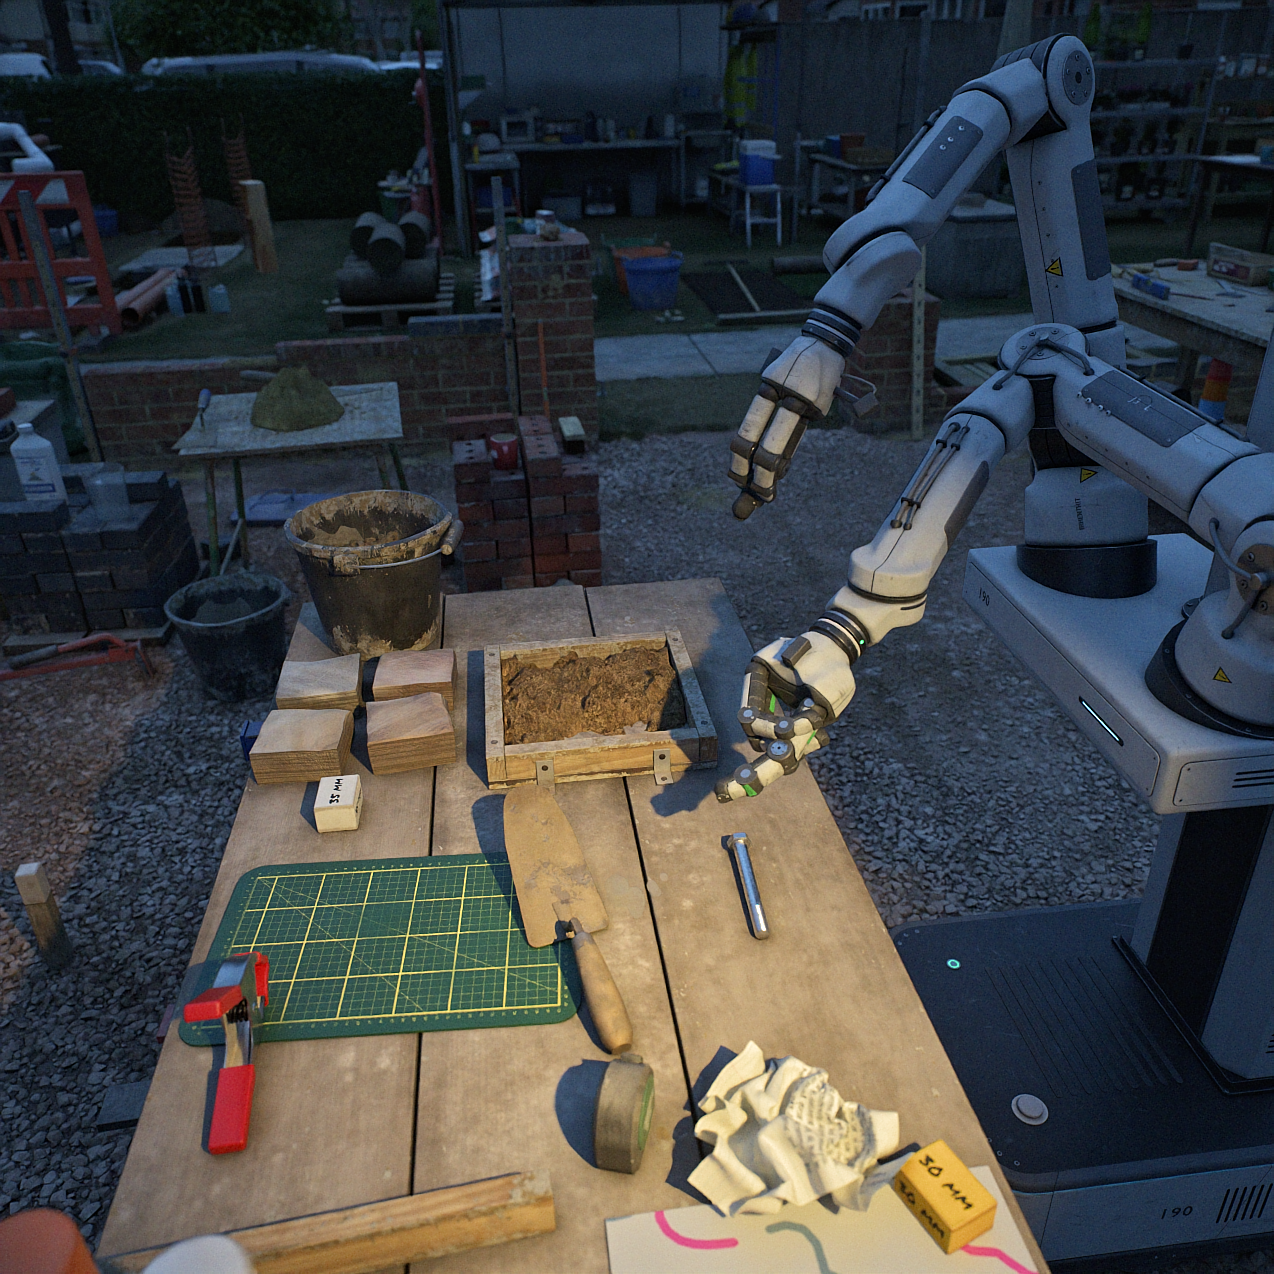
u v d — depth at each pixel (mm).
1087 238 1293
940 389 5117
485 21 11238
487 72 11431
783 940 1054
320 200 11946
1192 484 1087
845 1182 768
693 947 1048
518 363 4662
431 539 1500
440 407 4765
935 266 7621
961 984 1685
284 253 9935
